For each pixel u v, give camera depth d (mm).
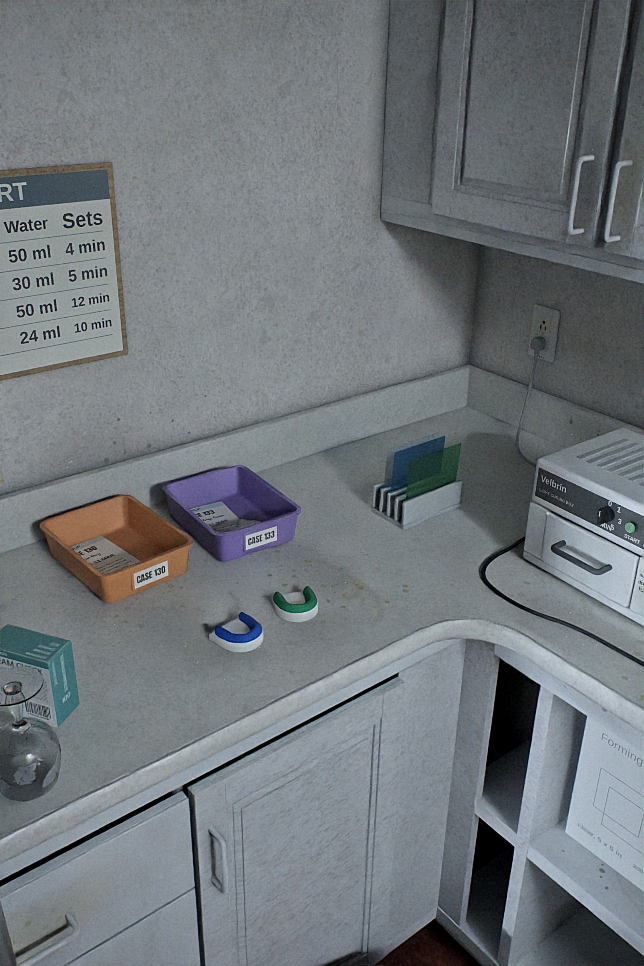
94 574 1382
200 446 1726
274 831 1346
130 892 1194
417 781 1593
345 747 1387
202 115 1502
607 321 1826
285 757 1296
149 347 1600
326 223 1745
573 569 1454
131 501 1597
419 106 1660
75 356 1511
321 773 1367
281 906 1431
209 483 1698
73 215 1421
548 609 1422
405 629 1368
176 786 1205
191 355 1662
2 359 1434
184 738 1151
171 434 1699
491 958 1721
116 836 1141
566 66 1376
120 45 1376
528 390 2001
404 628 1371
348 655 1309
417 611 1411
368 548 1580
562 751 1491
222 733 1166
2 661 1146
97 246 1464
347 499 1743
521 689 2329
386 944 1745
